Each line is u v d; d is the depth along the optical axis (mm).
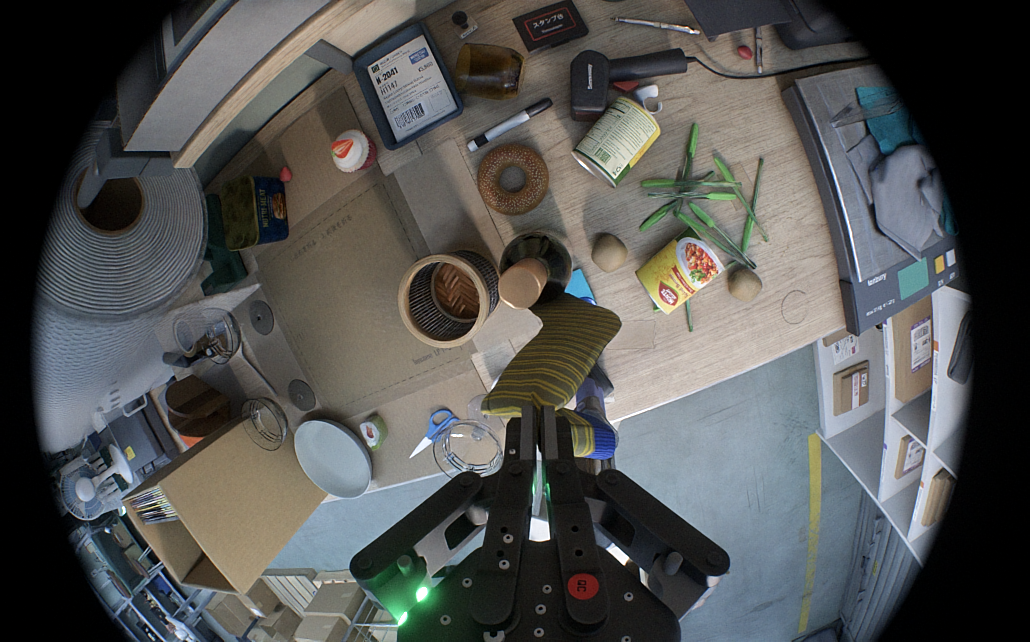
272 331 696
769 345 537
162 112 143
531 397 189
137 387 788
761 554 1701
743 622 1905
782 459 1509
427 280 571
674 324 559
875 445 1113
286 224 610
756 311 526
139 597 3149
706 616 1921
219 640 4069
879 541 1272
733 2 330
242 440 644
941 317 498
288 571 2466
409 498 1955
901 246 370
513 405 196
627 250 514
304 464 757
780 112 419
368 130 544
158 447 1070
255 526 594
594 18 430
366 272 619
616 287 559
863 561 1378
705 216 489
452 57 486
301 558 2407
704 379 576
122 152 155
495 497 133
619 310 569
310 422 718
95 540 2617
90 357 241
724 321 542
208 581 572
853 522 1536
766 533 1652
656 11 407
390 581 112
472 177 543
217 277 602
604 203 523
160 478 484
